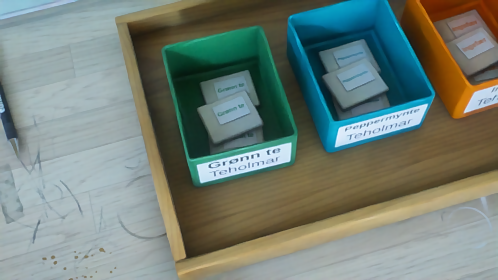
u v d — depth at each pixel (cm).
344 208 54.1
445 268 52.2
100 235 54.6
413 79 56.0
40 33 65.3
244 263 51.9
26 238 54.7
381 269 52.4
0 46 64.7
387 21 58.3
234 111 56.9
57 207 56.0
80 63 63.4
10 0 65.0
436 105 58.6
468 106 55.8
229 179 55.2
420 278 51.9
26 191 56.8
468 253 52.8
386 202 51.7
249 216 54.0
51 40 64.9
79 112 60.6
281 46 62.4
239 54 59.7
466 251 52.8
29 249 54.2
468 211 54.5
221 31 63.5
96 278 52.8
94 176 57.3
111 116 60.3
